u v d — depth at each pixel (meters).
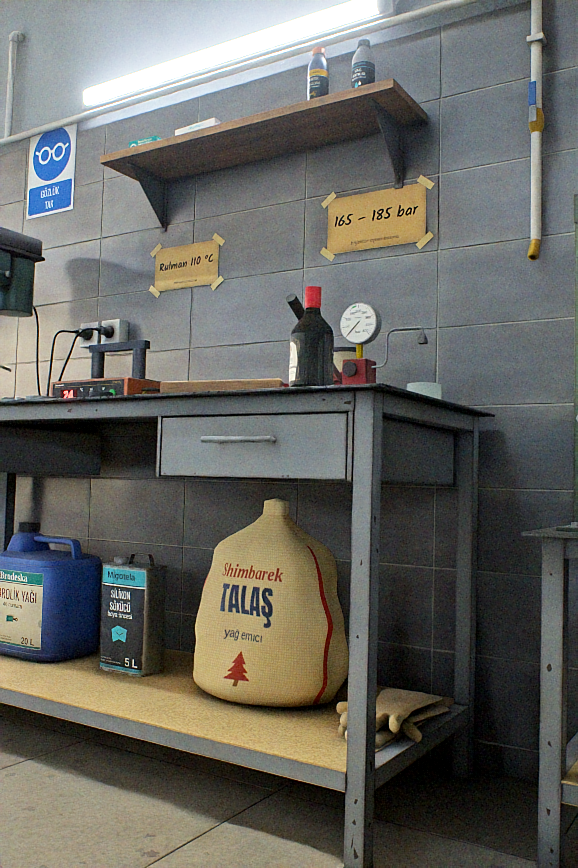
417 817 1.658
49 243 2.893
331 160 2.279
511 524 1.943
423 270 2.108
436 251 2.094
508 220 1.994
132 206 2.684
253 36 2.388
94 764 1.914
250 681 1.782
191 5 2.617
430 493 2.059
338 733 1.644
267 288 2.369
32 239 2.701
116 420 2.449
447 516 2.031
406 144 2.157
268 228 2.381
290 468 1.534
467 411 1.844
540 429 1.920
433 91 2.124
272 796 1.751
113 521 2.639
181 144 2.311
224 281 2.456
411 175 2.143
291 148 2.320
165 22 2.674
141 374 2.328
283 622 1.768
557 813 1.406
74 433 2.441
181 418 1.685
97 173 2.784
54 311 2.855
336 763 1.467
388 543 2.112
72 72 2.905
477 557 1.983
